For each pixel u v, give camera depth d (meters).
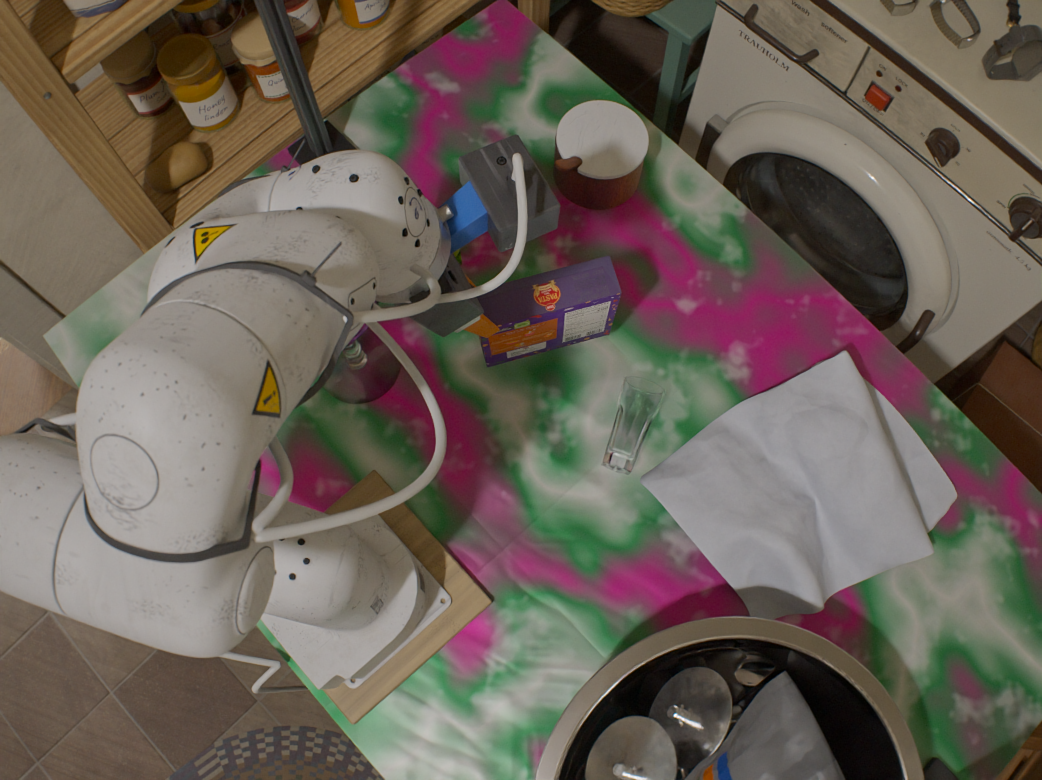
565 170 0.894
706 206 0.978
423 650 0.807
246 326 0.356
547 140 1.001
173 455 0.316
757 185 1.425
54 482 0.370
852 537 0.831
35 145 1.176
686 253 0.958
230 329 0.348
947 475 0.883
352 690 0.793
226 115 1.105
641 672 0.744
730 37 1.164
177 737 1.467
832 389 0.841
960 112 0.935
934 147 0.982
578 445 0.886
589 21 1.986
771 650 0.738
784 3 1.032
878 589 0.843
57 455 0.385
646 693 0.779
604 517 0.863
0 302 1.318
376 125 1.004
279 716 1.487
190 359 0.324
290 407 0.384
